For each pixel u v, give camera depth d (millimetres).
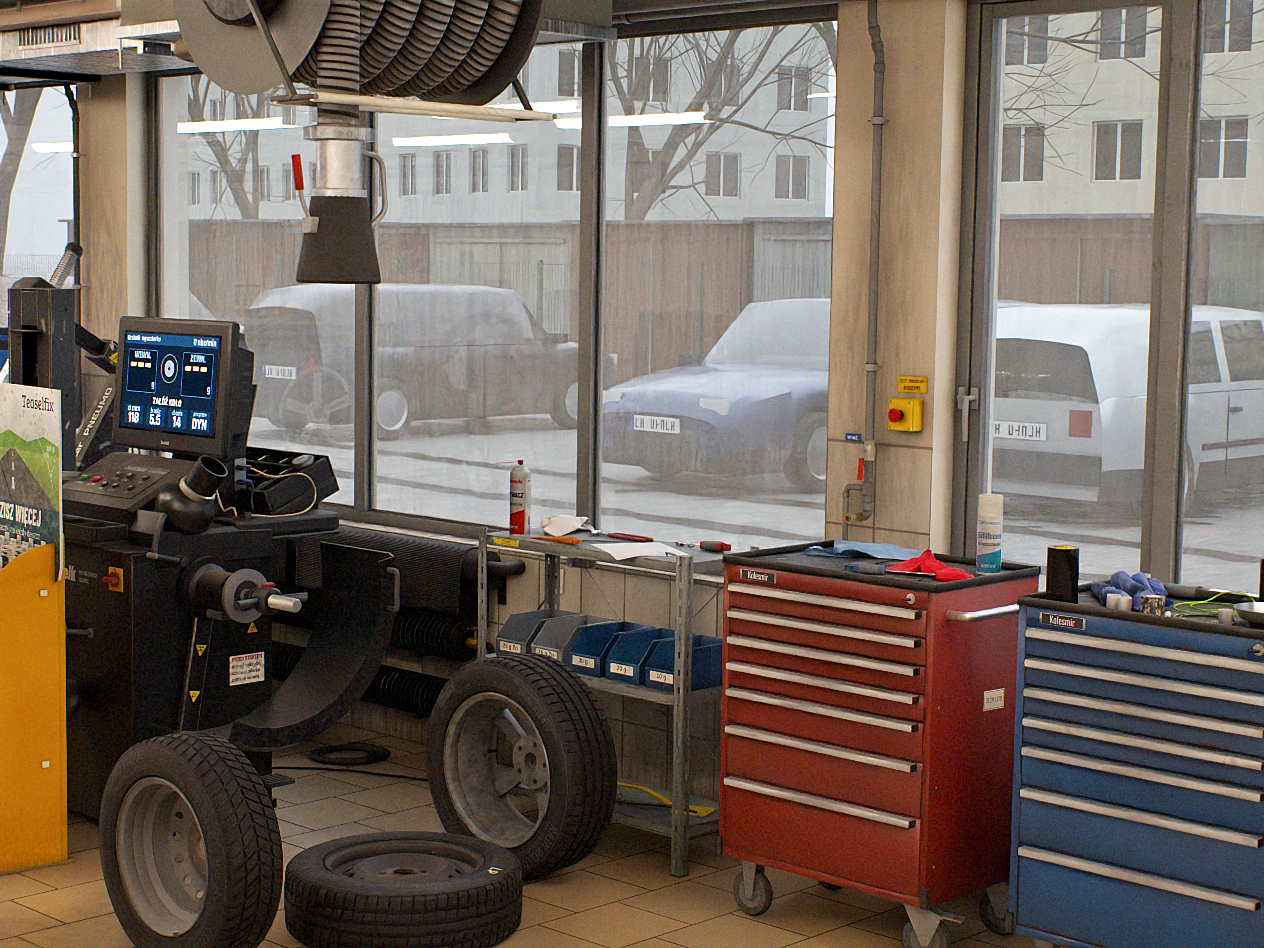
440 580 7266
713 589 6630
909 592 5203
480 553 6533
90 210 8938
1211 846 4676
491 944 5358
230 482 6662
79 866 6052
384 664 7769
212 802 4981
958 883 5325
